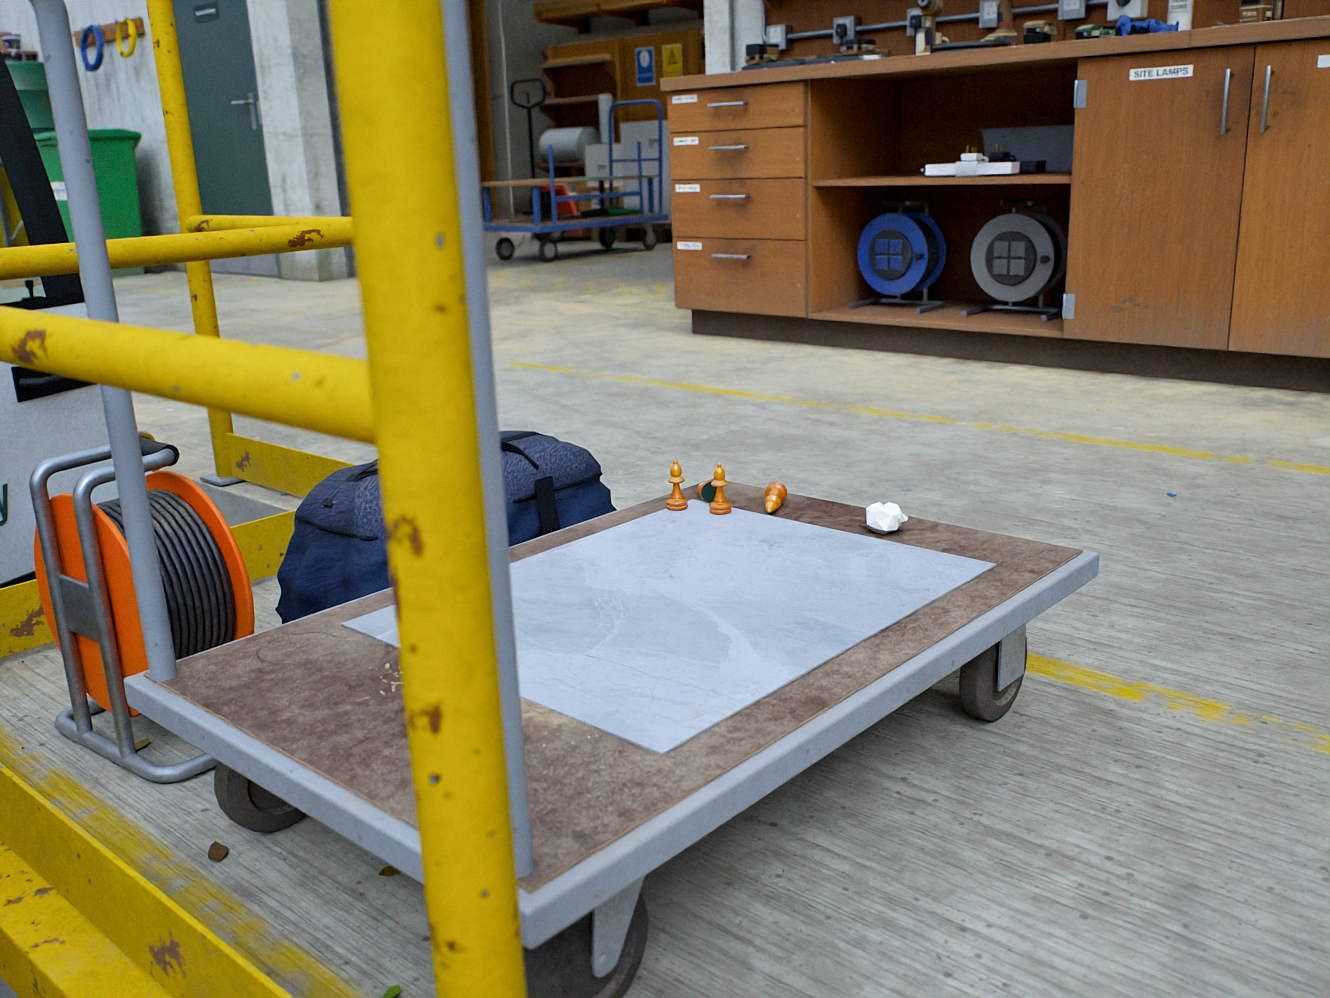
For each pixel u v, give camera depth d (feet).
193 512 4.590
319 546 5.302
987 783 4.225
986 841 3.878
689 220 13.973
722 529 5.051
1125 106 10.395
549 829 2.877
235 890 3.777
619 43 34.456
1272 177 9.752
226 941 3.530
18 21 29.145
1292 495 7.361
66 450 7.474
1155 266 10.539
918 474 8.151
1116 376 11.142
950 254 13.880
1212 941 3.358
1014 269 12.122
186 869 3.900
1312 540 6.553
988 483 7.874
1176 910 3.498
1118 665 5.116
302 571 5.345
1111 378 11.061
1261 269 9.968
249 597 4.558
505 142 42.153
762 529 5.030
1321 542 6.516
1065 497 7.505
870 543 4.801
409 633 1.884
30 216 7.389
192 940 3.033
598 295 19.048
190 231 8.119
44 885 3.820
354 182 1.705
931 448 8.821
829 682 3.601
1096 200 10.751
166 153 25.765
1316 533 6.663
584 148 32.747
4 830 3.971
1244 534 6.693
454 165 1.750
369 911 3.644
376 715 3.504
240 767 3.408
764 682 3.597
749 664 3.726
